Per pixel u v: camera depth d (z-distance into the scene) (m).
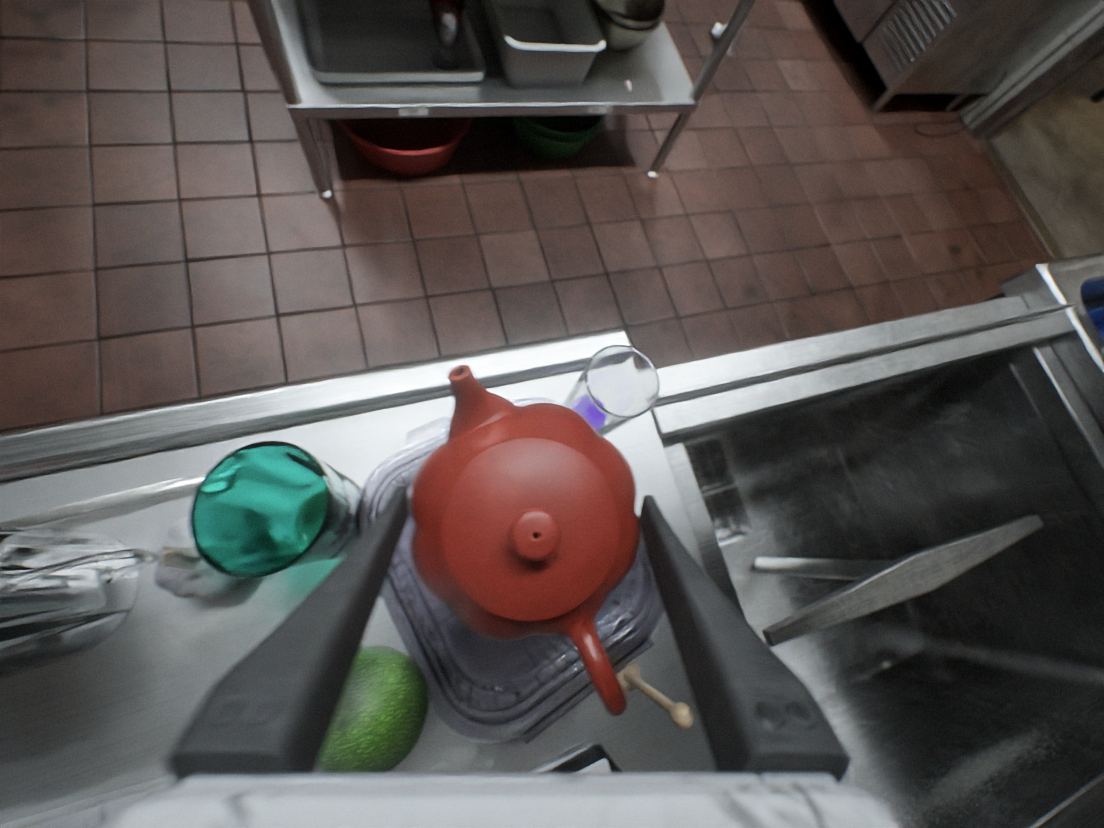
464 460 0.135
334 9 1.170
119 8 1.397
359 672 0.235
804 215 1.806
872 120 2.109
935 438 0.746
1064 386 0.601
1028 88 2.040
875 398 0.828
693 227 1.655
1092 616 0.607
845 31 2.293
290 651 0.086
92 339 1.105
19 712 0.264
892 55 1.938
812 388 0.467
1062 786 0.473
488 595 0.126
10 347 1.059
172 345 1.139
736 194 1.756
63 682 0.272
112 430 0.305
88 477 0.306
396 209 1.400
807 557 0.834
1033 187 2.240
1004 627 0.707
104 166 1.237
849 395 0.868
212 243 1.239
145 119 1.306
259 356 1.176
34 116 1.237
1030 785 0.485
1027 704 0.608
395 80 1.142
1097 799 0.455
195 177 1.286
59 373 1.065
